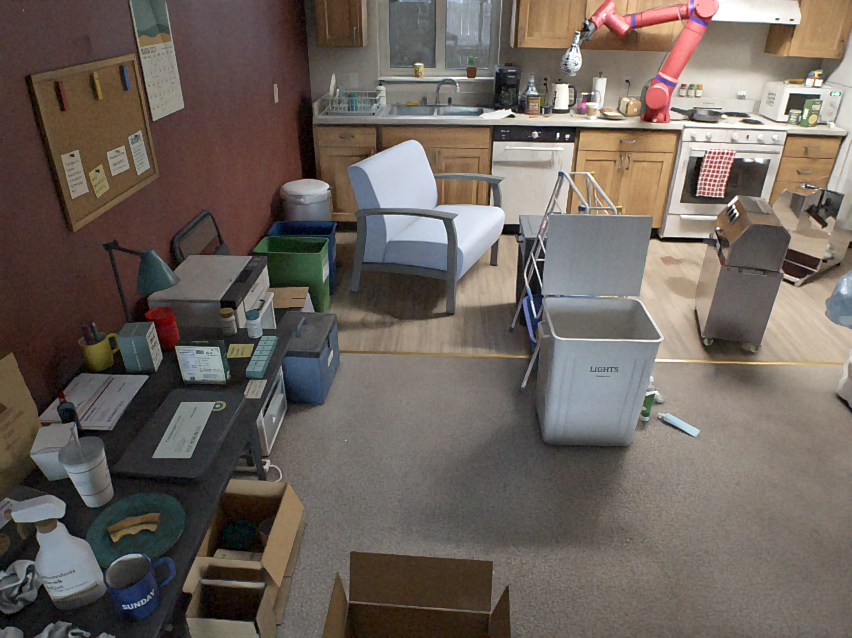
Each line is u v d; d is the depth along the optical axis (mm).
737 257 2931
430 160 4326
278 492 2023
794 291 3826
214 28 2741
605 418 2438
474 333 3352
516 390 2875
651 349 2250
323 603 1865
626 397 2374
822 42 4049
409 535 2107
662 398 2799
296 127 4328
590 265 2480
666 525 2136
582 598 1877
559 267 2490
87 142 1774
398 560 1205
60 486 1314
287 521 1921
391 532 2119
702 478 2343
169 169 2351
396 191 3611
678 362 3086
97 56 1818
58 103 1625
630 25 3941
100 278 1892
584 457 2459
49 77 1570
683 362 3086
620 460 2441
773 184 4326
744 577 1931
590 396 2381
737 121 4255
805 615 1799
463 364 3075
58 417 1507
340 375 2988
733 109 4572
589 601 1867
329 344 2790
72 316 1748
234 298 2058
